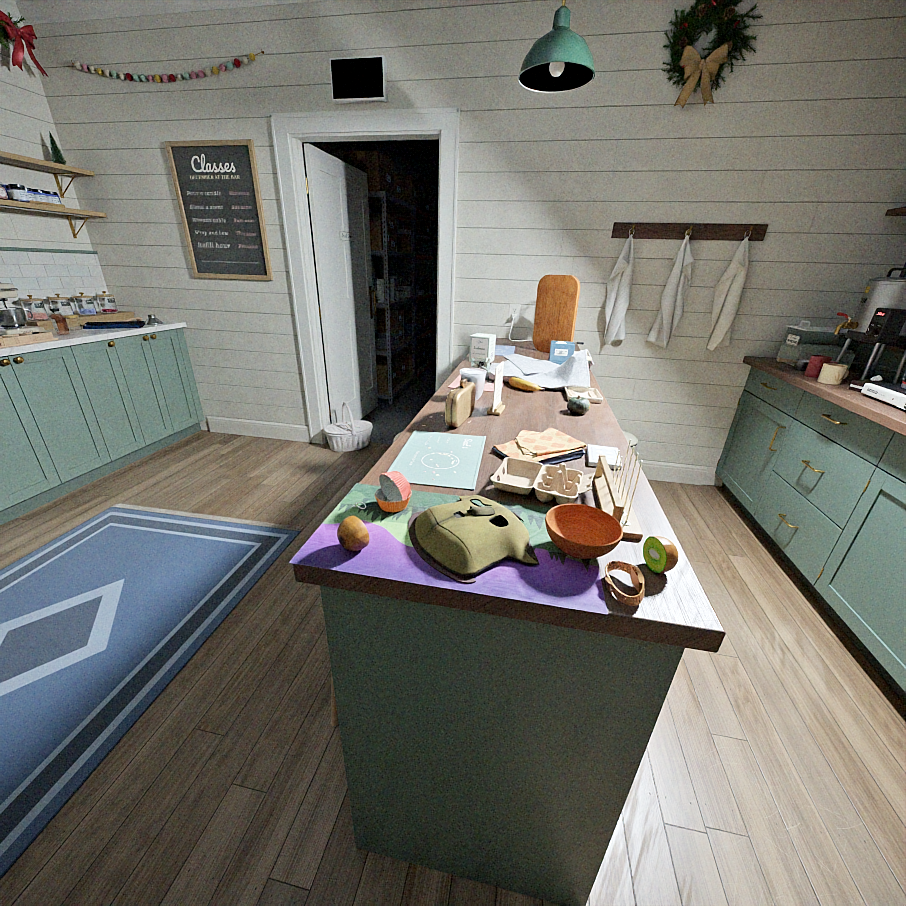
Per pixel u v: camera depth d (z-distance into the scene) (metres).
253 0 2.248
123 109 2.614
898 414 1.496
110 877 0.976
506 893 0.971
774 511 2.145
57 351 2.350
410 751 0.816
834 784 1.200
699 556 2.154
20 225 2.616
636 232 2.344
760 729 1.340
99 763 1.192
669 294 2.381
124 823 1.070
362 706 0.785
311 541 0.681
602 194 2.314
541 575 0.621
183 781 1.160
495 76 2.194
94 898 0.944
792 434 2.070
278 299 2.933
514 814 0.837
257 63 2.374
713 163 2.166
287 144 2.503
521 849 0.888
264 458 3.074
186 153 2.639
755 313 2.408
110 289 3.160
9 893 0.947
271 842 1.044
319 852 1.028
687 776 1.208
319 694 1.405
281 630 1.644
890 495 1.503
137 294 3.133
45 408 2.329
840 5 1.856
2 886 0.957
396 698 0.755
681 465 2.860
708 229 2.274
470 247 2.555
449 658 0.683
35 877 0.972
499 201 2.425
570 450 0.999
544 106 2.204
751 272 2.330
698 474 2.857
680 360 2.590
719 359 2.545
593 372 2.722
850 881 1.008
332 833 1.064
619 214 2.337
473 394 1.266
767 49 1.957
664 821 1.107
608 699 0.651
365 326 3.763
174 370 3.151
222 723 1.308
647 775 1.207
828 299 2.312
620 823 1.100
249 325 3.060
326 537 0.692
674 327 2.460
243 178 2.634
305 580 0.644
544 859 0.886
